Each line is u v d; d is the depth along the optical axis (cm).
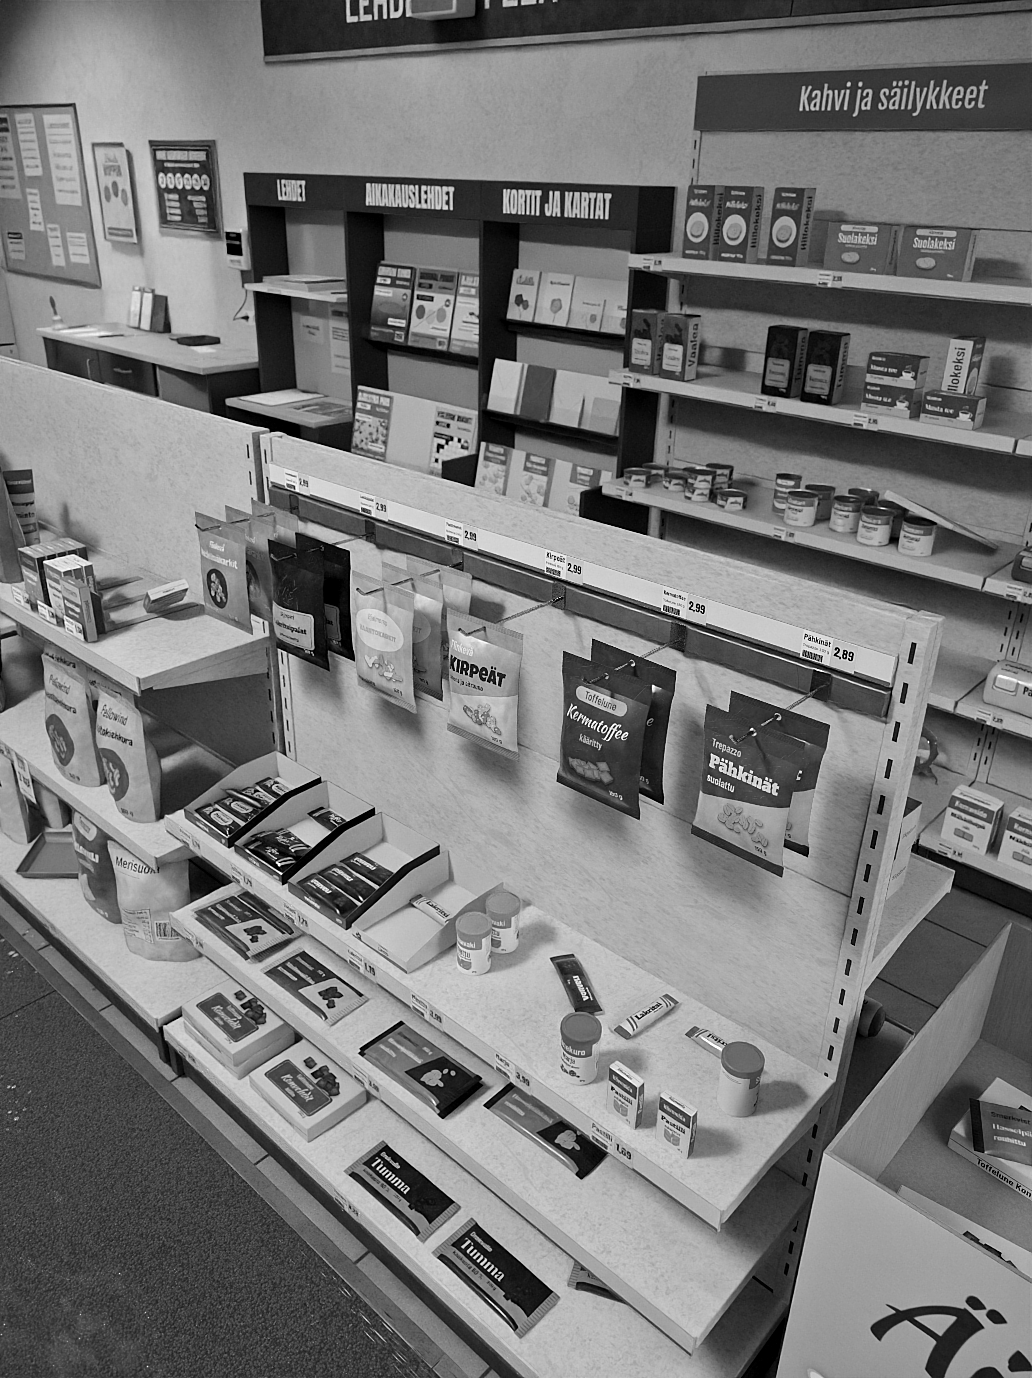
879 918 137.3
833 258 271.1
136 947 236.1
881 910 136.8
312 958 198.1
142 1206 196.8
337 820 197.4
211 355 479.0
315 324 457.5
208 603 185.9
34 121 561.7
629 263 308.8
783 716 120.1
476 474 388.7
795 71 285.9
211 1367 170.9
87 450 238.8
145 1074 225.0
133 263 541.8
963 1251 107.8
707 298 326.2
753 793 118.6
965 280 253.2
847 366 303.1
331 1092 199.8
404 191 374.0
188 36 457.5
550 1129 163.6
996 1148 138.7
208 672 204.0
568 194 328.4
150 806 215.9
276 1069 204.5
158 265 527.1
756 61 296.6
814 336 273.9
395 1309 180.0
